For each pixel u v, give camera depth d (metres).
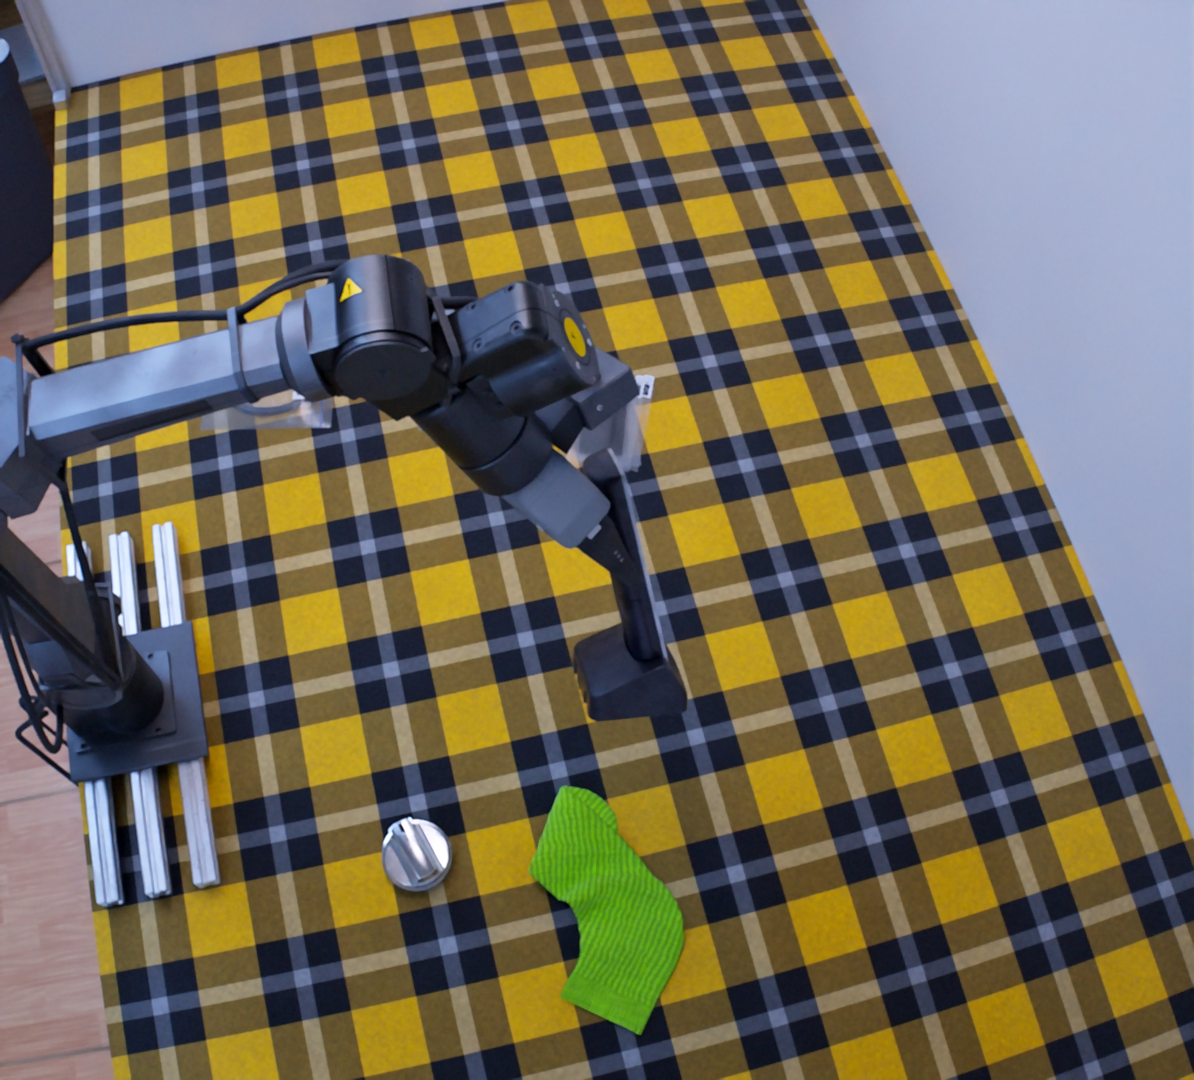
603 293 1.281
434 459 1.186
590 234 1.317
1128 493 1.043
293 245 1.303
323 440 1.193
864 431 1.214
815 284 1.295
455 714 1.072
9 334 2.177
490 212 1.328
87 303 1.264
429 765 1.051
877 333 1.269
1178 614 1.000
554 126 1.390
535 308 0.648
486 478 0.730
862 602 1.130
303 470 1.177
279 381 0.634
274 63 1.434
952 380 1.245
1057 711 1.085
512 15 1.479
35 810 1.781
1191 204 0.861
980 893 1.010
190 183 1.343
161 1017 0.945
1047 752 1.068
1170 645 1.021
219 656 1.089
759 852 1.024
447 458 1.187
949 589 1.138
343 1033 0.946
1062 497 1.164
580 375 0.668
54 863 1.745
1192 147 0.842
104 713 0.975
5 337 2.174
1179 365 0.926
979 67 1.124
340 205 1.329
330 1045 0.942
